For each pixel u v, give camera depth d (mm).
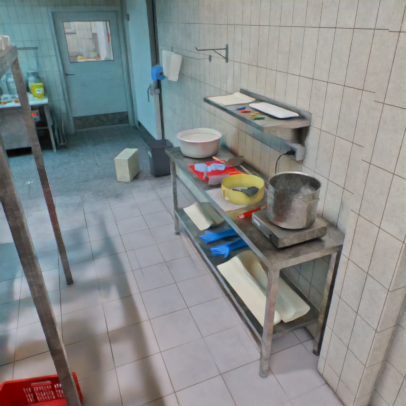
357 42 1559
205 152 2860
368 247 1558
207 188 2386
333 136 1814
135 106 6618
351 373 1842
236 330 2426
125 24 6057
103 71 6503
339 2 1610
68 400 1622
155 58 4576
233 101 2397
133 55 5488
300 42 1914
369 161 1460
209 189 2372
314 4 1761
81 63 6306
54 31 5810
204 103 3375
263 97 2361
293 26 1943
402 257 1406
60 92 6241
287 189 1935
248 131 2659
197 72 3392
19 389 1909
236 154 2930
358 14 1525
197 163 2793
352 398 1875
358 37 1549
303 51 1905
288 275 2510
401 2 1198
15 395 1926
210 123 3330
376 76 1500
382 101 1345
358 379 1798
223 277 2471
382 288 1527
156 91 4723
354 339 1767
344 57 1645
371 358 1697
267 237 1785
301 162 2112
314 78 1864
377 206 1466
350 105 1666
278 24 2065
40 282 1302
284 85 2124
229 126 2953
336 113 1762
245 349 2287
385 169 1393
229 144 3021
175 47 3852
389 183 1387
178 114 4213
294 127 1933
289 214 1720
